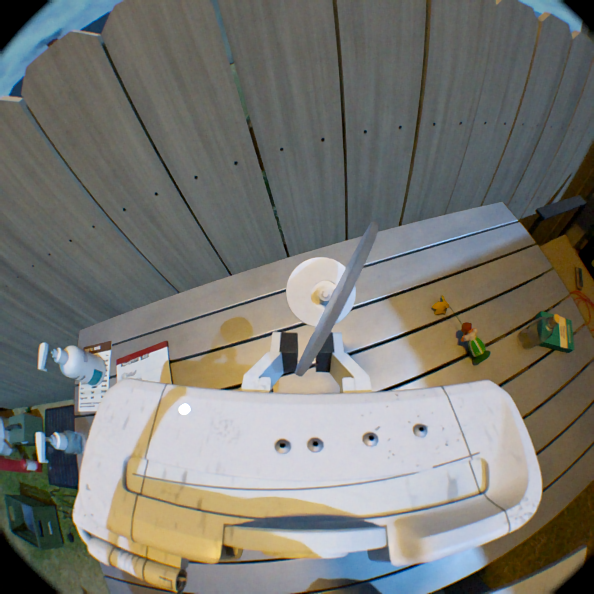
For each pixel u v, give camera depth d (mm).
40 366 296
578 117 368
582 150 484
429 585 204
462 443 82
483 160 493
